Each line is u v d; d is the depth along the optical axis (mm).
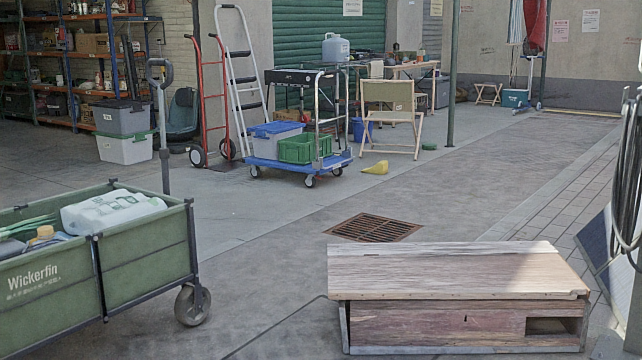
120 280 1949
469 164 4820
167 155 2319
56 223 2236
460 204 3778
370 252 2321
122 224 1900
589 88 7504
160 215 2015
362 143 5158
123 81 5903
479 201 3835
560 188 4100
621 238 1810
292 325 2298
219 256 2993
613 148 5339
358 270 2187
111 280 1920
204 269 2837
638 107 1831
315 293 2570
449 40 8549
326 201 3875
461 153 5222
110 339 2212
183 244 2159
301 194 4050
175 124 5664
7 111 7453
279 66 5998
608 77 7337
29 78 6835
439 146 5524
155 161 5077
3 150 5633
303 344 2161
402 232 3313
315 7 6336
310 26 6306
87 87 6225
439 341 2079
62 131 6601
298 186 4249
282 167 4248
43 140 6096
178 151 5332
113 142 4947
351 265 2225
